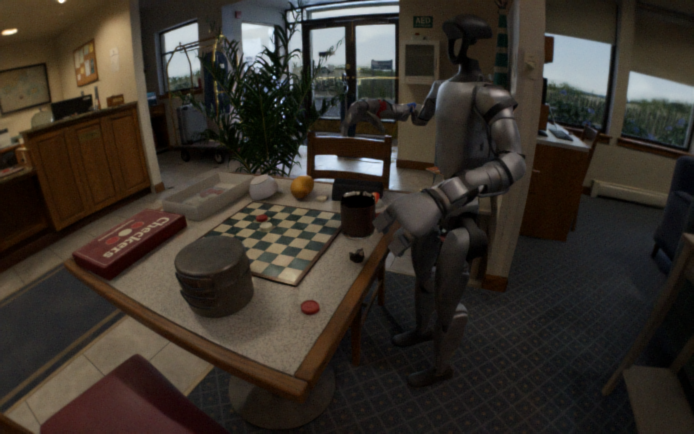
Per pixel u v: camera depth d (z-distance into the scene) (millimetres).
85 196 2473
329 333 500
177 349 1318
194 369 1222
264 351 463
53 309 1446
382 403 1101
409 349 1354
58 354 1150
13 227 1954
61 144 2142
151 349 1297
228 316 533
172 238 793
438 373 1166
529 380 1113
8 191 1875
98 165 2565
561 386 1050
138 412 560
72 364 1117
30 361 1062
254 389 1124
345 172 1413
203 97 4560
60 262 1928
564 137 1998
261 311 548
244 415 1020
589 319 1375
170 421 555
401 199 587
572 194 1971
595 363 1113
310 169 1443
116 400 574
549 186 2026
